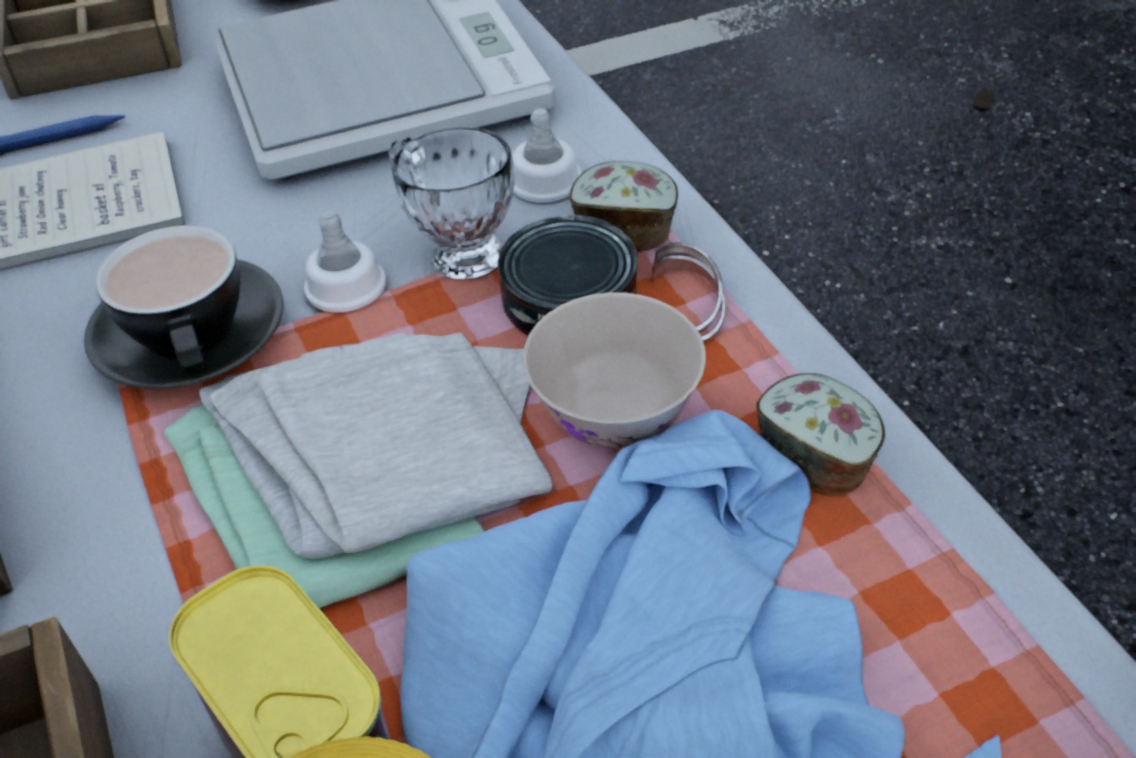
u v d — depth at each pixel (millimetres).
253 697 493
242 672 501
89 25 977
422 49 910
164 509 664
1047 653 585
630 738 527
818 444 622
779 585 615
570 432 658
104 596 629
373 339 748
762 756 516
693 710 530
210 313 705
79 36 934
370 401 678
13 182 861
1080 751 549
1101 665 579
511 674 550
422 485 628
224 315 717
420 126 864
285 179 866
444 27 931
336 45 918
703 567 591
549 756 523
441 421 672
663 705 534
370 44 917
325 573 612
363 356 705
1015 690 570
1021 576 615
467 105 871
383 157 880
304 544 612
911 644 589
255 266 775
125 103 941
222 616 520
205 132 910
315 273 757
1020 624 595
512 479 645
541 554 599
